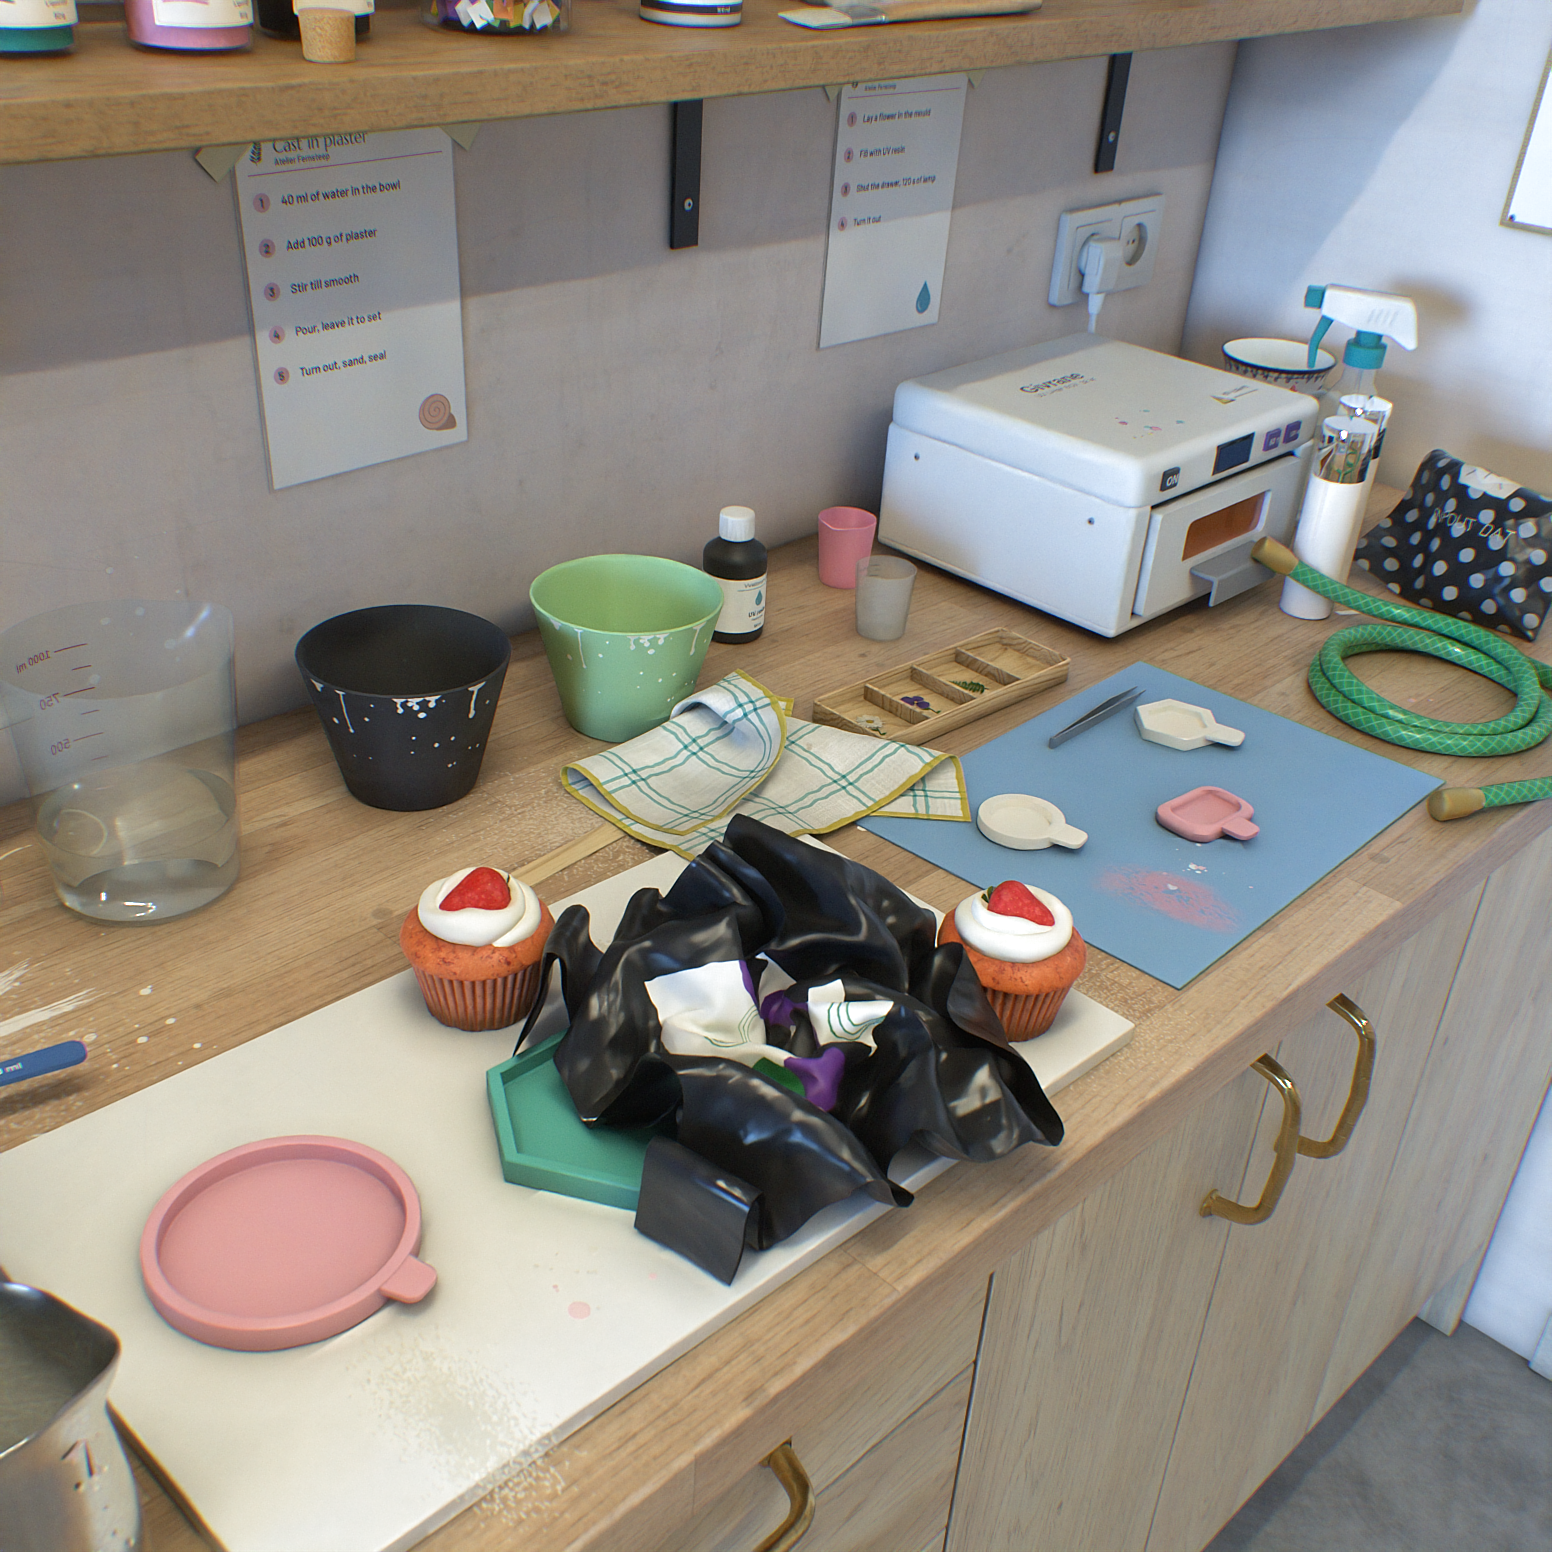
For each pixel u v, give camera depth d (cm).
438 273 110.8
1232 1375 135.9
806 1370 71.7
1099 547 128.9
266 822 104.2
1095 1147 84.7
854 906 82.9
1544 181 149.8
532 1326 70.9
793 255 133.3
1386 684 130.0
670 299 126.1
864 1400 87.2
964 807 110.2
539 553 127.0
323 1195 76.0
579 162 115.3
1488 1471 179.9
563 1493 65.8
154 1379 67.7
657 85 89.4
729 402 134.9
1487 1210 181.5
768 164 127.6
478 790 108.9
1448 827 112.5
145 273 97.3
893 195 138.4
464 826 105.2
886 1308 74.9
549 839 104.5
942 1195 80.6
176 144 72.8
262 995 90.1
